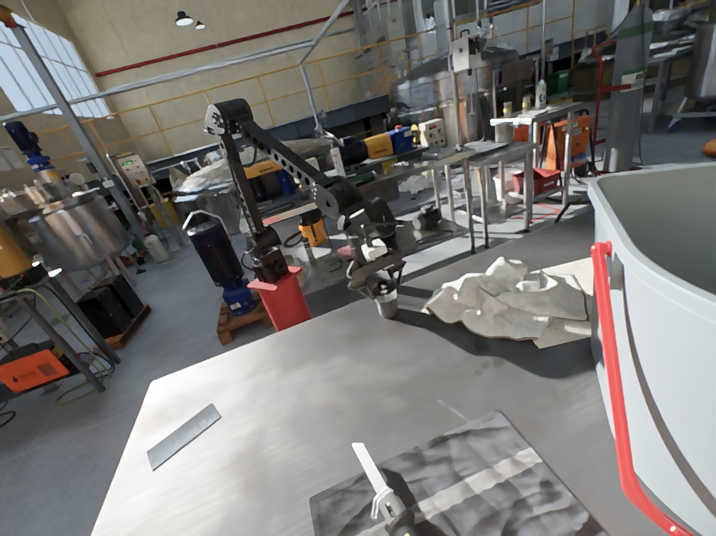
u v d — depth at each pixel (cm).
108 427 181.4
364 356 60.3
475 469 38.5
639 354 28.8
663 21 562.3
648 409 29.4
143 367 225.2
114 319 254.8
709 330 21.4
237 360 69.0
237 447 49.9
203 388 63.9
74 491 149.8
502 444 40.2
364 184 199.5
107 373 230.2
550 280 62.1
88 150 396.1
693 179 37.4
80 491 148.9
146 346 249.6
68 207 286.3
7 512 149.0
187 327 259.5
